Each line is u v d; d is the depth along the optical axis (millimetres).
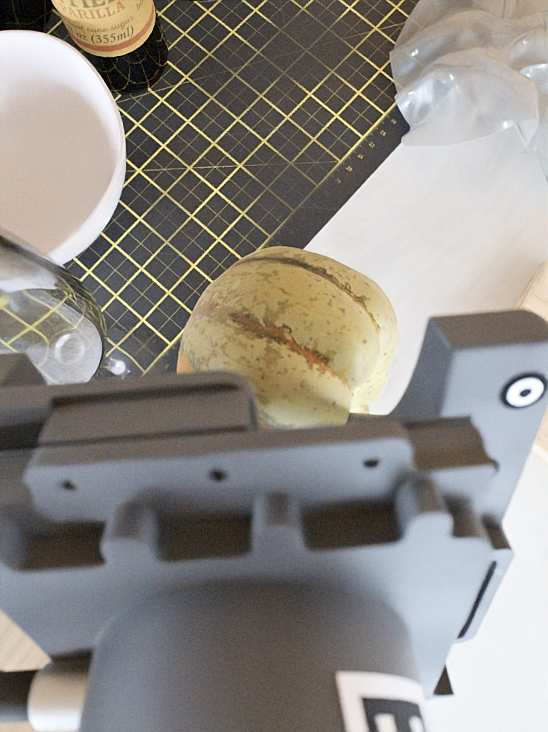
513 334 73
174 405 67
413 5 347
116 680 63
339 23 344
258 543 61
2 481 65
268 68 338
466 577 69
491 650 302
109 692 62
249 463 59
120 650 66
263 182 328
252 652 60
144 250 320
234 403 66
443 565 67
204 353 161
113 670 65
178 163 328
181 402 67
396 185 334
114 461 58
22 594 67
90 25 267
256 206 326
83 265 318
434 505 59
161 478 60
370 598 72
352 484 63
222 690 56
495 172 337
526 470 315
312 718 55
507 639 303
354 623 67
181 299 317
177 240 322
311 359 152
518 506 312
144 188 325
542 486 314
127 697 60
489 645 302
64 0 252
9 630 362
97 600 69
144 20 283
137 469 59
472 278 328
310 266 170
